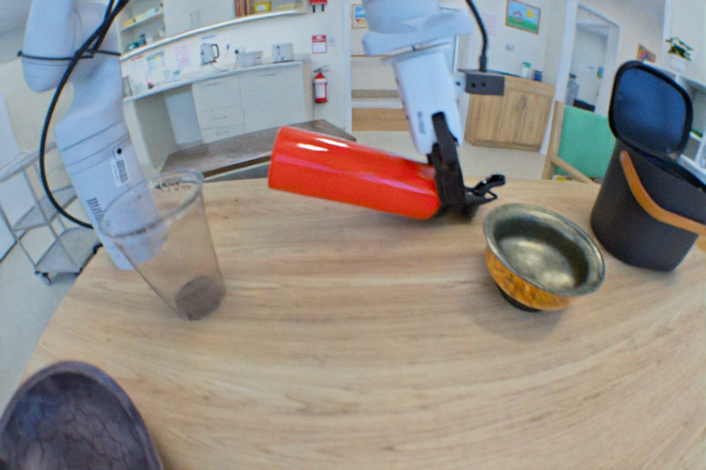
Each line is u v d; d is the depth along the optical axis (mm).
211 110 2208
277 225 343
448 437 149
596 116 787
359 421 161
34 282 1100
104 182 207
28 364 133
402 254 298
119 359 177
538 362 186
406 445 147
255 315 232
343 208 373
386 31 168
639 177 219
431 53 205
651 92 222
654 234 222
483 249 303
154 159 2525
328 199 295
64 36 98
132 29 1861
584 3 1803
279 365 195
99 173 199
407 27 164
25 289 1028
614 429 121
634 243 246
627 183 241
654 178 198
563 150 854
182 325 217
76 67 137
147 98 2228
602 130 810
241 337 213
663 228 211
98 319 207
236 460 132
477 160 2499
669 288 224
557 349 193
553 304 189
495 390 173
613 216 272
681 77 682
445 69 207
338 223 345
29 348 708
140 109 2150
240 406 165
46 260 1079
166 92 2490
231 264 285
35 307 937
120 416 114
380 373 191
